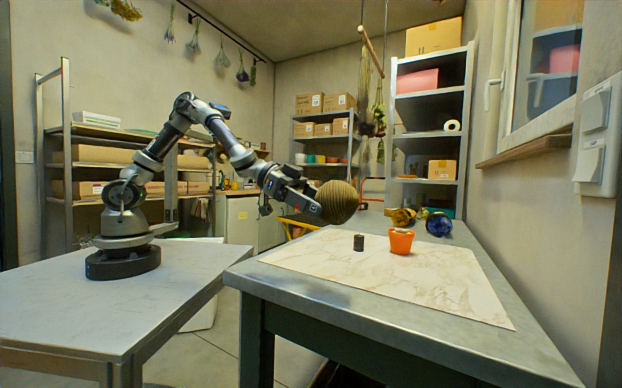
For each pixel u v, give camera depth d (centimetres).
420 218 138.3
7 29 146.0
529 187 51.7
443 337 34.3
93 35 183.1
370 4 248.0
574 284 33.8
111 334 38.9
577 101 36.0
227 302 190.9
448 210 155.9
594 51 32.8
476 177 115.8
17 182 153.9
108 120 155.8
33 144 159.1
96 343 36.8
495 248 74.8
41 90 156.8
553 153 42.2
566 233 36.6
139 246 64.2
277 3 251.4
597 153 28.8
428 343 34.3
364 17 268.3
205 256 76.8
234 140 55.8
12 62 149.3
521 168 57.1
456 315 39.9
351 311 40.3
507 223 64.8
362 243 71.9
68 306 46.3
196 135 97.4
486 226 88.7
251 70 317.0
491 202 83.6
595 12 33.1
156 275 61.5
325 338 48.3
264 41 323.8
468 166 145.0
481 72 121.1
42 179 159.5
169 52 235.1
